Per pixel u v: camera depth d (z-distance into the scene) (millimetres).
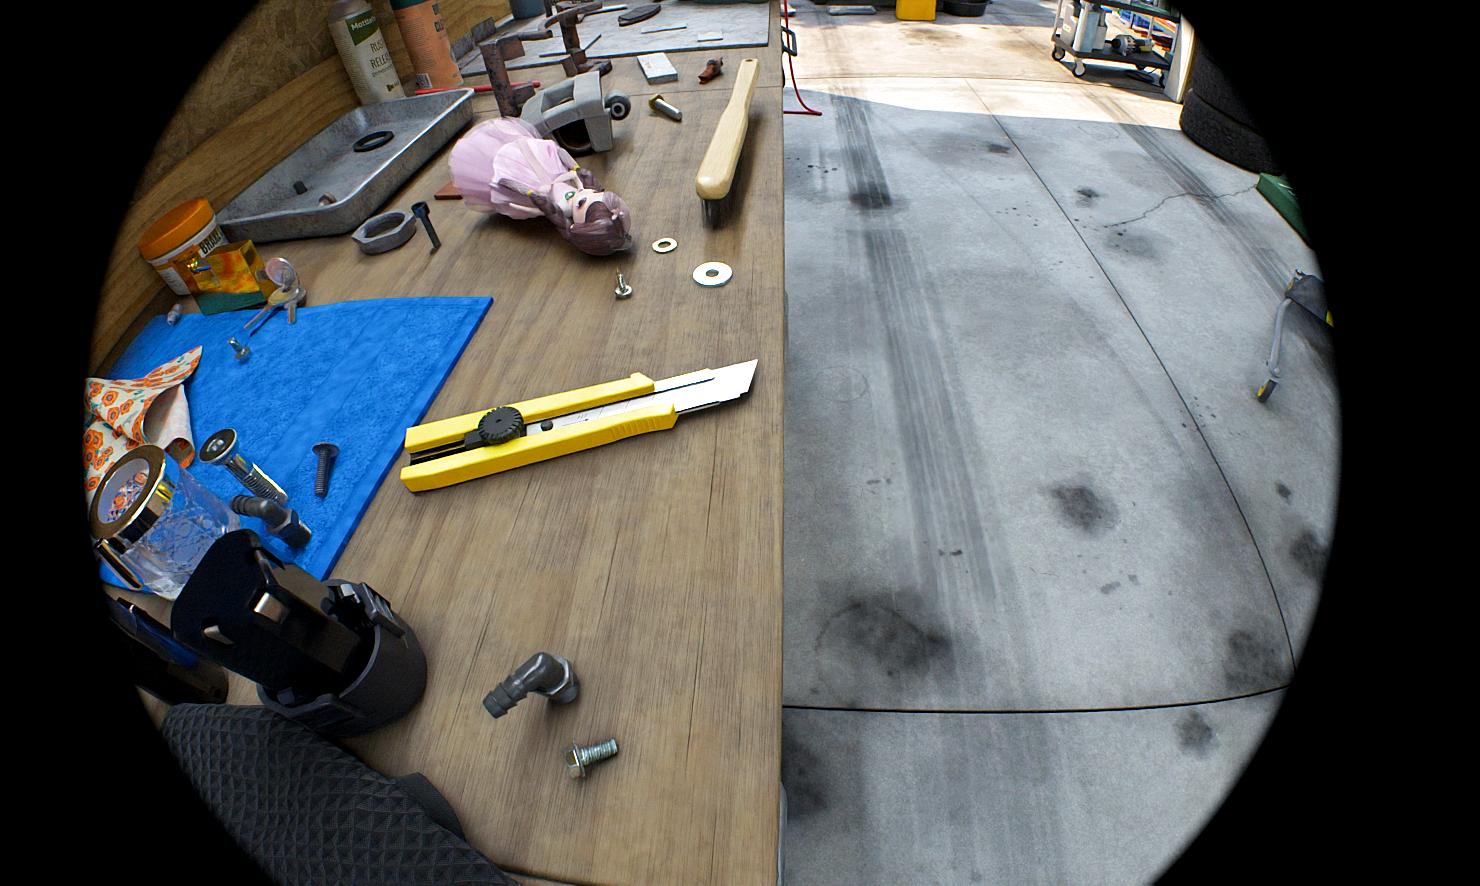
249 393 338
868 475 1334
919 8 4060
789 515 1280
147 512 207
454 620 230
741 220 424
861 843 855
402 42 817
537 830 177
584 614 228
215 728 172
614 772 188
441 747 197
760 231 411
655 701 203
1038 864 796
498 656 219
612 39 834
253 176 576
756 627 219
